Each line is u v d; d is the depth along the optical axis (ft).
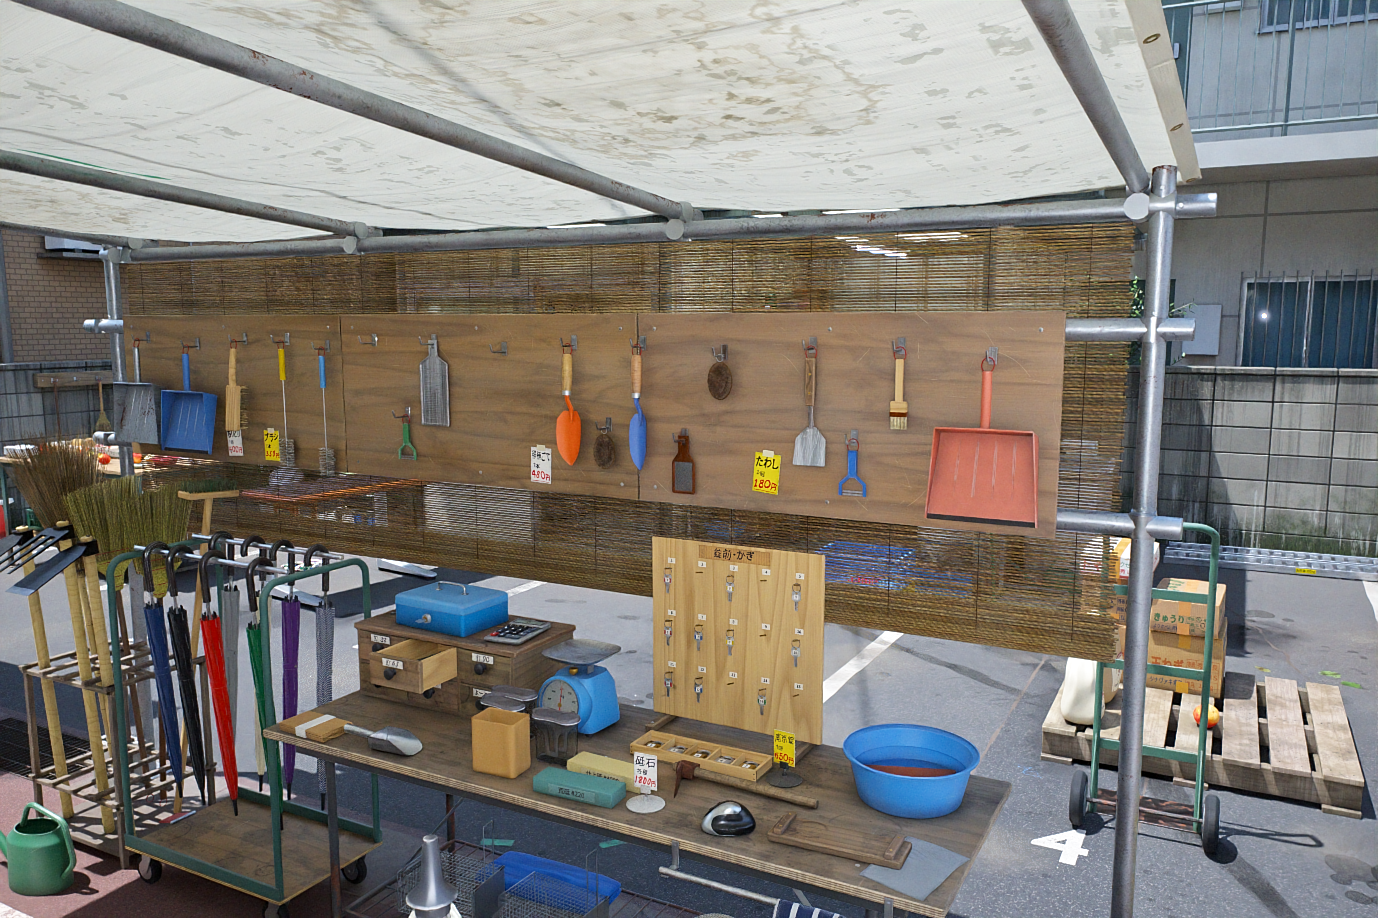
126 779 10.771
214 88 5.715
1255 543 26.454
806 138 6.102
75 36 4.989
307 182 7.823
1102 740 12.371
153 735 13.616
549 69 5.016
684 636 8.960
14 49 5.044
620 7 4.147
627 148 6.511
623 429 9.245
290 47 5.130
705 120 5.787
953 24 4.440
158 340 12.107
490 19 4.227
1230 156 27.825
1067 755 13.918
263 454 11.503
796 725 8.553
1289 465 25.888
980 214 7.925
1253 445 26.209
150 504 11.674
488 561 10.624
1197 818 11.653
